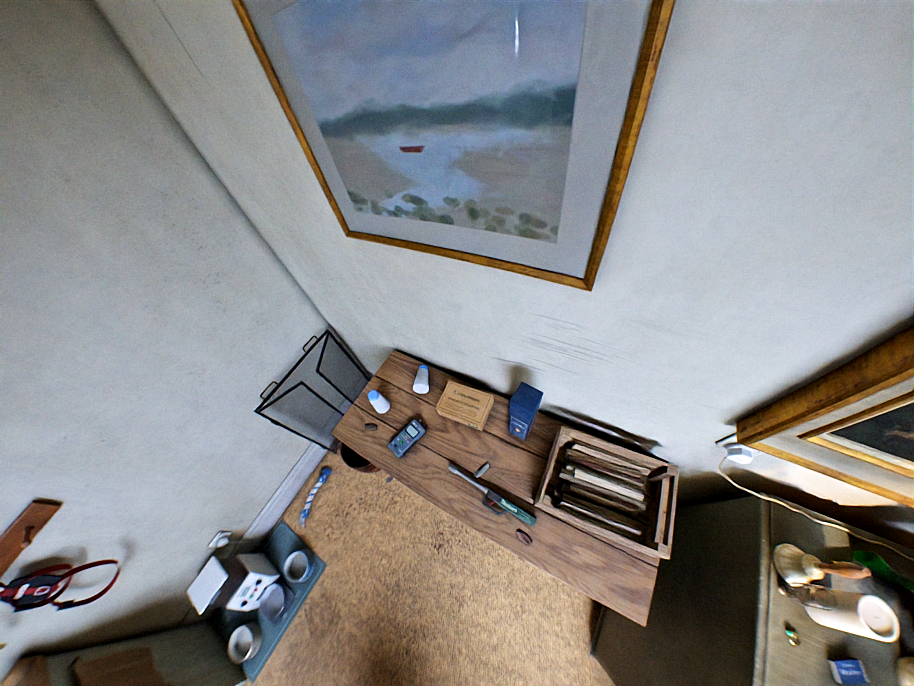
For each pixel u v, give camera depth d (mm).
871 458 356
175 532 1035
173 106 633
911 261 206
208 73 484
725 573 562
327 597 1285
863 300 254
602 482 704
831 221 227
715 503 703
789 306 307
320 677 1081
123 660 786
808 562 418
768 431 418
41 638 654
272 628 1215
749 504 582
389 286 825
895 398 277
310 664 1115
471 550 1341
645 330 470
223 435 1139
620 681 725
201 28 402
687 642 569
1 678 562
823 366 333
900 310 237
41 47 412
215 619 1256
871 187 192
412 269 696
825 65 160
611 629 925
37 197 498
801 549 467
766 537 497
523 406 678
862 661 345
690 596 635
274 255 1110
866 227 212
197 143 725
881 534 507
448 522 1438
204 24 393
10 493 566
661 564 826
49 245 543
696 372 476
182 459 1001
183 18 399
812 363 340
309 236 833
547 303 549
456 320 782
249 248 1010
